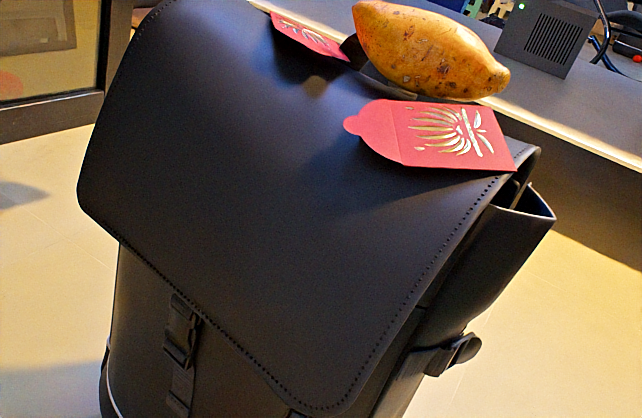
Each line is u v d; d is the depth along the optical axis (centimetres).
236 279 32.6
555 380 84.5
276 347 31.4
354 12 36.7
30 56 131.6
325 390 29.6
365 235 29.9
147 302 41.5
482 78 34.8
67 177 94.1
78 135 106.9
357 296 29.3
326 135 33.1
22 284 71.4
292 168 32.3
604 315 104.4
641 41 442.8
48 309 69.2
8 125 66.0
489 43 188.8
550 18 166.1
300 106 34.5
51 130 71.6
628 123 143.9
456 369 80.5
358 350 28.8
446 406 73.9
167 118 36.4
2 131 65.7
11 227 79.9
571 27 164.3
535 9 167.2
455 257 30.8
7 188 87.2
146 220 37.1
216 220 33.8
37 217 83.3
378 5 35.8
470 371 81.0
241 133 34.0
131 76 38.2
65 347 65.1
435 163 30.2
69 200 88.9
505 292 101.6
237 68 36.3
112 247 82.3
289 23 41.1
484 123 33.2
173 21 38.1
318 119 33.9
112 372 50.4
